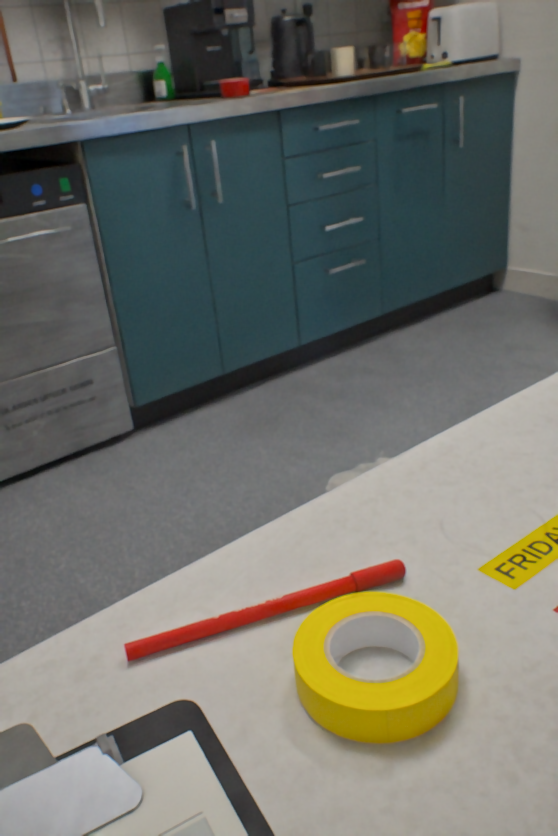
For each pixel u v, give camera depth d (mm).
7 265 1904
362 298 2693
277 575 414
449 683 312
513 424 547
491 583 391
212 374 2375
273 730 320
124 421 2243
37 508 1963
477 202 2935
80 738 326
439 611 376
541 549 412
